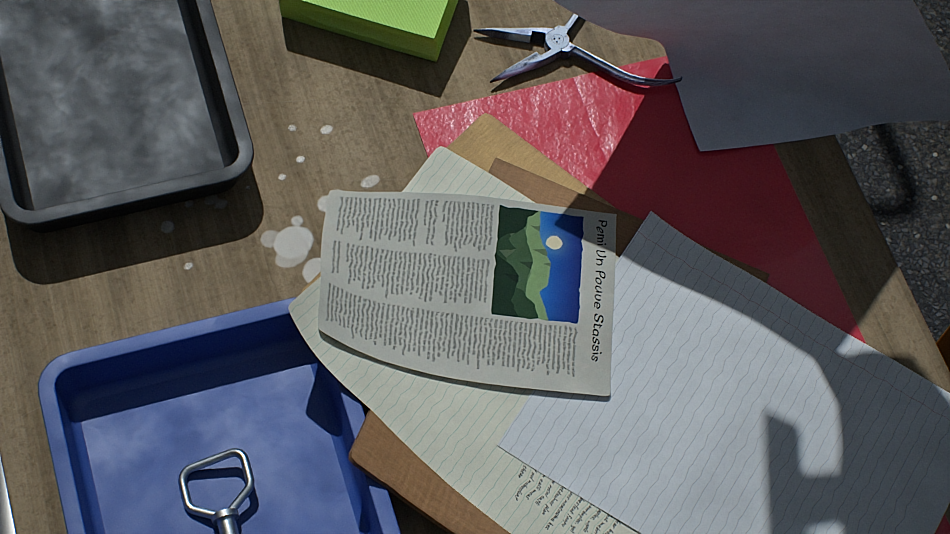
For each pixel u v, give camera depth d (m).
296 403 1.088
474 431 1.075
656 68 1.239
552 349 1.108
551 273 1.135
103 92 1.192
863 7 1.098
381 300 1.111
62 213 1.102
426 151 1.191
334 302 1.089
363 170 1.181
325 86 1.213
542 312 1.120
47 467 1.059
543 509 1.056
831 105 1.222
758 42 1.194
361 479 1.043
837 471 1.092
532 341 1.110
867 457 1.098
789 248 1.173
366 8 1.201
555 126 1.209
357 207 1.157
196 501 1.051
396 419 1.057
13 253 1.130
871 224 1.189
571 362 1.103
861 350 1.137
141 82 1.199
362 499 1.051
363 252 1.132
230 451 1.052
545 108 1.216
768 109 1.227
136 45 1.214
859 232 1.185
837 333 1.141
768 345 1.124
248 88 1.207
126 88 1.195
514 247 1.143
